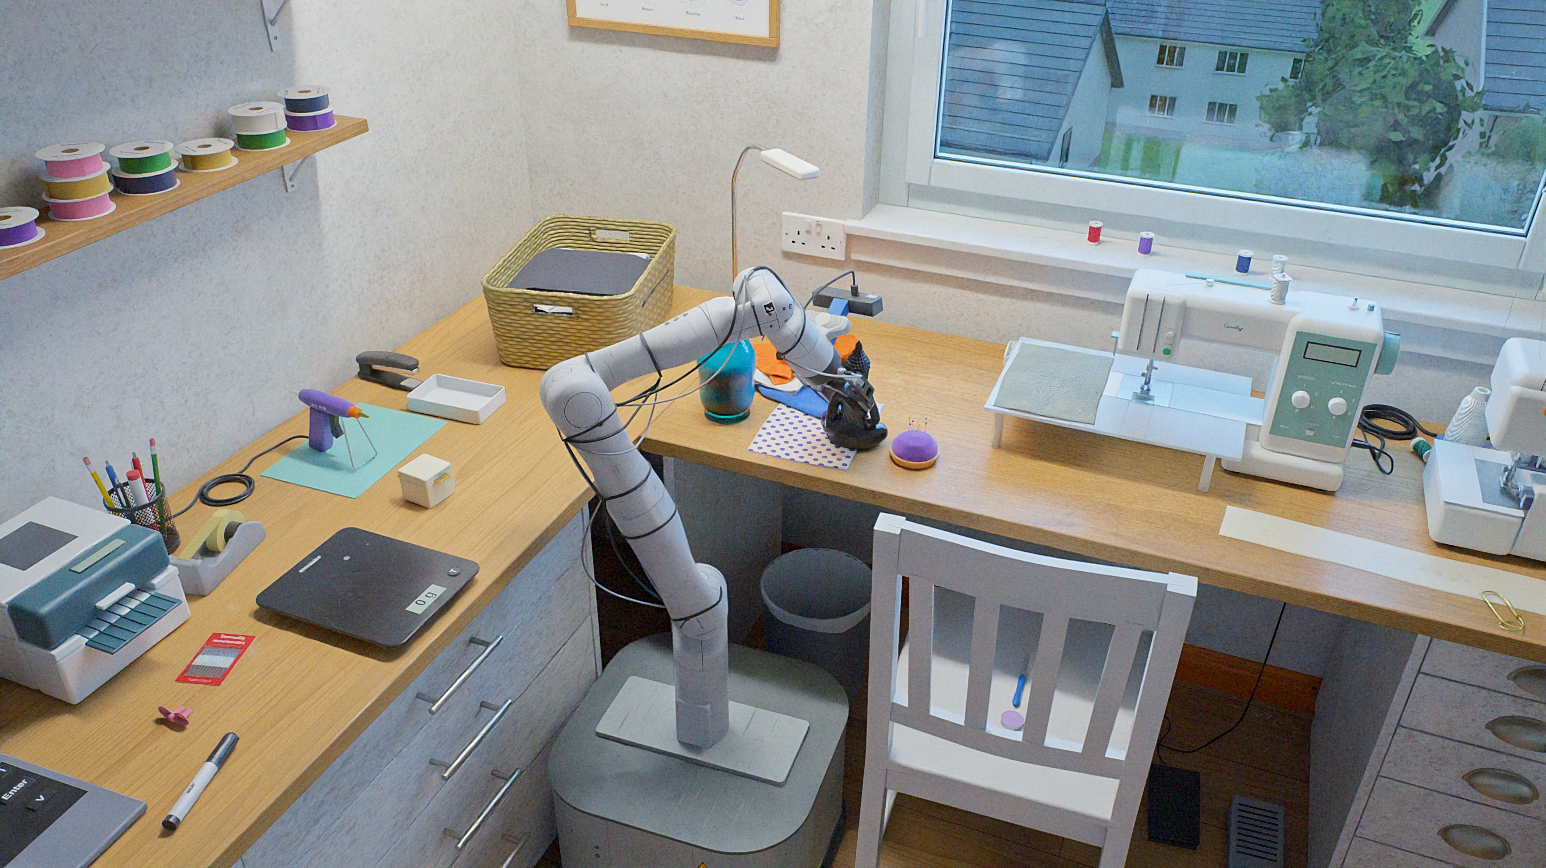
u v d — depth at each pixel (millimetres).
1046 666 1568
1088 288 2269
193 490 1882
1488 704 1726
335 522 1810
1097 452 2012
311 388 2150
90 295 1686
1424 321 2044
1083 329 2326
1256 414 1959
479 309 2479
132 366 1778
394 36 2161
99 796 1326
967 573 1513
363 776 1563
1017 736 1677
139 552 1507
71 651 1439
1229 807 2269
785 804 1916
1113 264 2213
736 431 2059
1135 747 1601
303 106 1887
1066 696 1918
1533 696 1693
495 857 1961
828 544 2845
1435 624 1642
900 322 2477
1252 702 2554
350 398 2145
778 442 2026
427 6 2228
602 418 1660
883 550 1544
